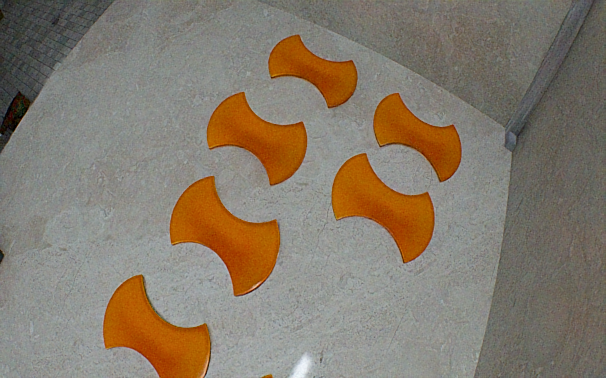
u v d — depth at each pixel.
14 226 0.442
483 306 0.408
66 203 0.462
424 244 0.437
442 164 0.487
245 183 0.481
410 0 0.483
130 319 0.389
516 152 0.490
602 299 0.178
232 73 0.563
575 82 0.316
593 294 0.193
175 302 0.411
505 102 0.500
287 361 0.386
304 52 0.571
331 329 0.402
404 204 0.459
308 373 0.380
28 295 0.398
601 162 0.229
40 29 1.848
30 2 2.019
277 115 0.528
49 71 1.664
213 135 0.501
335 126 0.522
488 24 0.431
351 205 0.458
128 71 0.570
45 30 1.836
